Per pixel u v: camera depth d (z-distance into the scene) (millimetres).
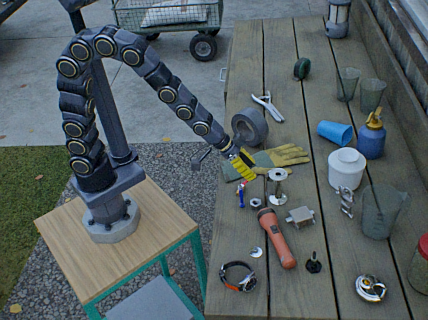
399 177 1219
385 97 1535
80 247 1208
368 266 1006
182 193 2461
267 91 1618
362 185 1210
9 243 2302
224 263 1050
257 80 1724
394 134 1369
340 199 1176
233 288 978
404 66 1446
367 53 1798
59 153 2883
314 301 949
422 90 1299
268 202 1192
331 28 1913
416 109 1234
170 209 1285
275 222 1086
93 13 4890
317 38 1958
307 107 1538
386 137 1362
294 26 2089
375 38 1665
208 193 2438
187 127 2972
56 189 2601
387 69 1510
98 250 1193
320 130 1373
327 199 1181
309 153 1338
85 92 927
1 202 2561
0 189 2654
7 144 3024
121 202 1197
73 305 1968
